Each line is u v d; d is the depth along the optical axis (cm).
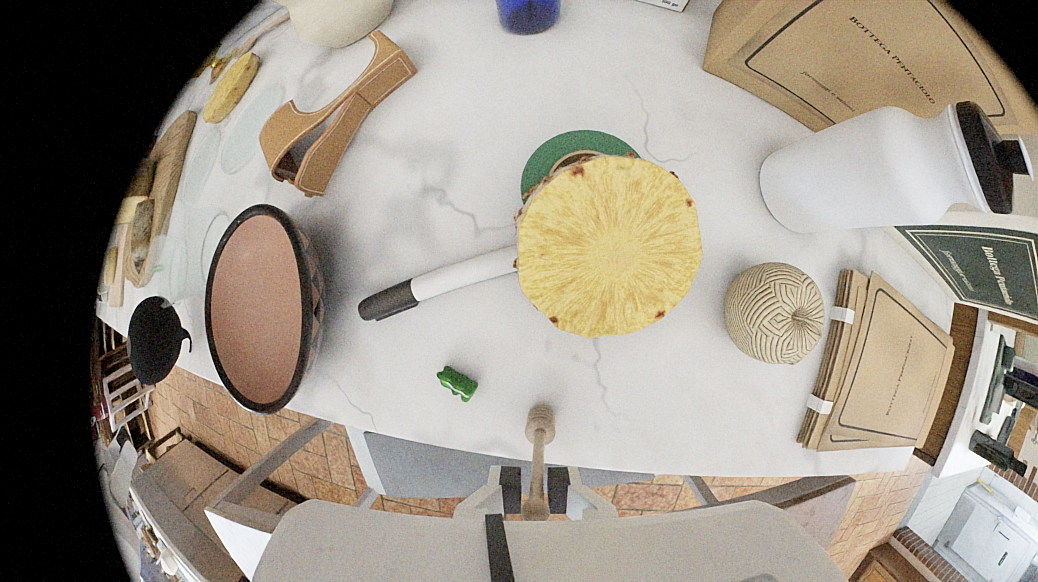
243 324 13.3
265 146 8.5
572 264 15.4
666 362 22.6
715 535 9.9
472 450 22.6
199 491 58.4
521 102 15.6
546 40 13.8
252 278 12.8
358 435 87.5
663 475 134.4
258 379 14.1
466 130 15.7
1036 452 66.9
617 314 17.9
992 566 146.2
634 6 12.9
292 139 9.3
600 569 8.3
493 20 12.1
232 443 95.6
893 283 23.8
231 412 91.4
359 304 16.8
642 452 24.6
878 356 23.1
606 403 22.9
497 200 17.7
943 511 259.6
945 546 269.6
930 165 6.5
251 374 13.8
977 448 38.2
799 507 34.9
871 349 22.7
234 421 93.2
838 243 21.7
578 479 13.9
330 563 5.9
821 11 5.0
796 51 9.7
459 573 7.2
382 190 15.9
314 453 107.8
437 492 86.7
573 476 14.1
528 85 15.2
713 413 24.5
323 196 14.8
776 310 16.4
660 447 24.7
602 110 16.6
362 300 16.9
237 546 25.1
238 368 12.9
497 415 22.0
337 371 19.0
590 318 17.7
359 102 11.4
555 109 16.1
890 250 22.6
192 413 81.5
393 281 18.1
